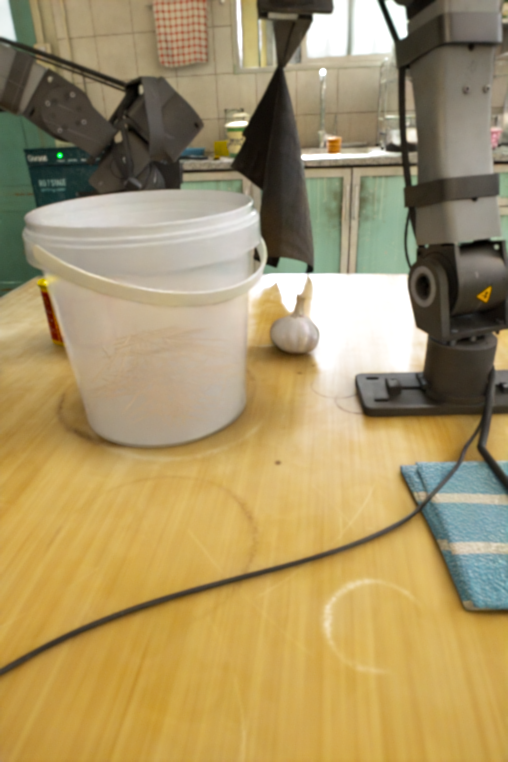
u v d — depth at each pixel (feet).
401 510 1.246
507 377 1.751
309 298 2.677
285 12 2.255
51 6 8.244
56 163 7.609
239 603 1.029
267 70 8.330
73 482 1.397
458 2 1.324
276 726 0.816
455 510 1.200
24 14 8.336
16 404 1.800
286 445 1.510
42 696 0.874
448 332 1.519
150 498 1.326
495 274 1.504
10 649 0.956
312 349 2.020
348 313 2.458
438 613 0.987
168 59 8.162
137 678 0.897
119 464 1.462
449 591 1.031
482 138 1.468
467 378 1.575
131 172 1.854
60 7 8.210
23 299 2.878
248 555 1.141
